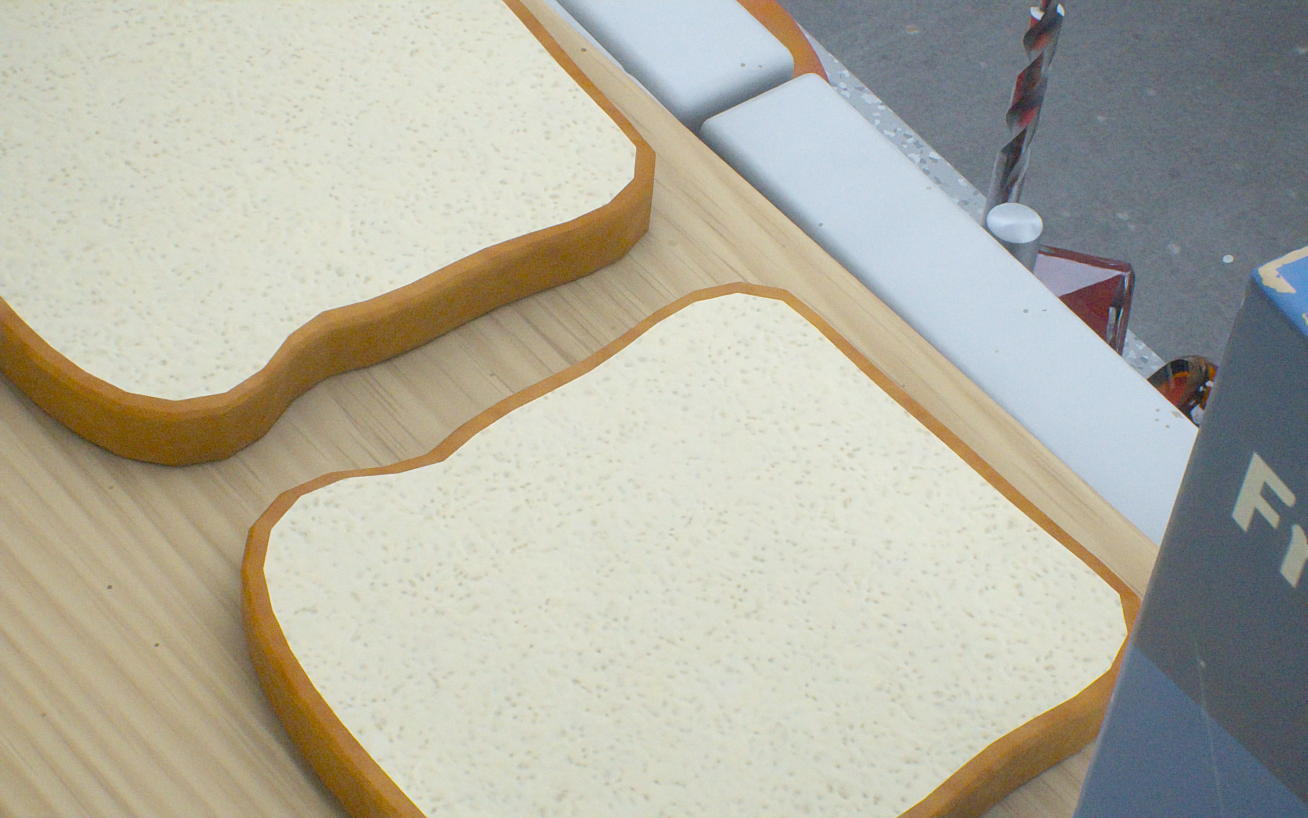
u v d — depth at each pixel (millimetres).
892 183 573
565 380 493
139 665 466
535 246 513
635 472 482
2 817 447
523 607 463
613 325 519
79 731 458
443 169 522
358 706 449
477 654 456
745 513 478
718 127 579
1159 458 534
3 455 491
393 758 443
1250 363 293
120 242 505
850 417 493
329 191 517
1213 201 2269
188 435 486
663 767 446
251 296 500
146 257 503
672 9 600
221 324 495
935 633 466
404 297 502
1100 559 495
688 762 447
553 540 472
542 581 466
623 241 526
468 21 547
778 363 499
